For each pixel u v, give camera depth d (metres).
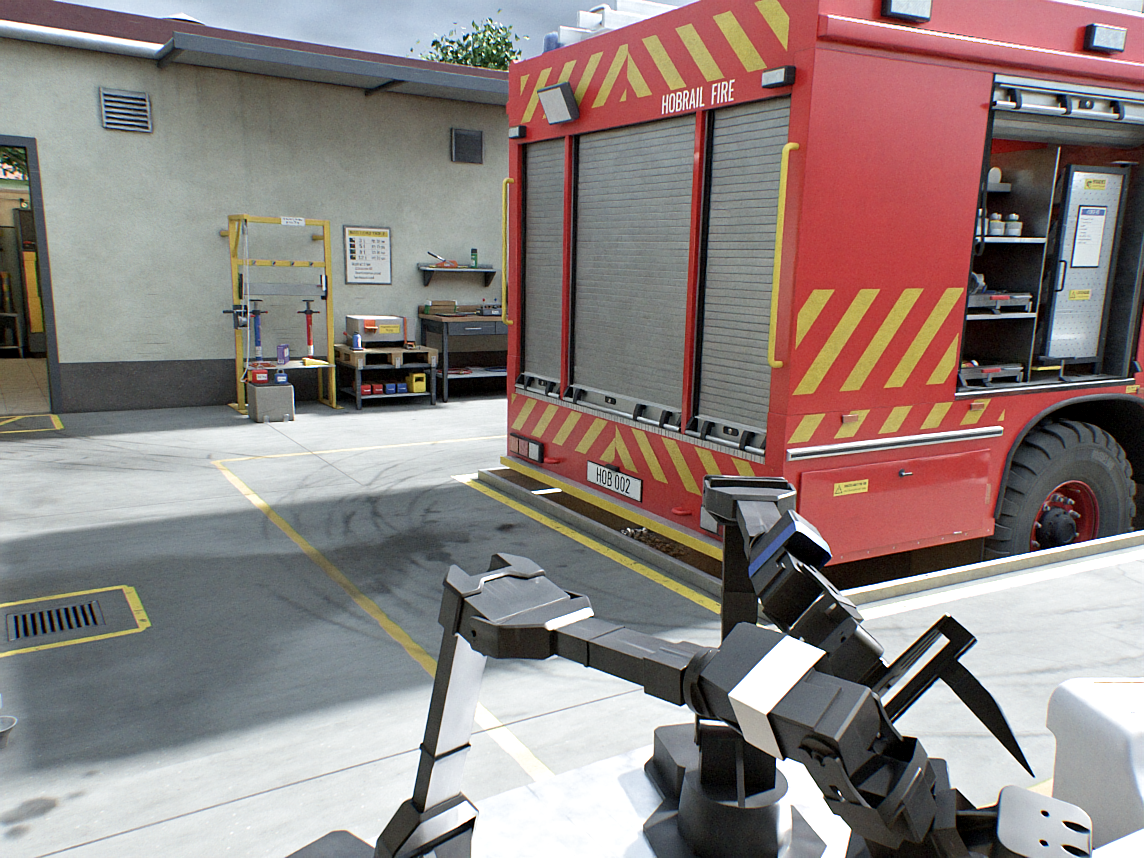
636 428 4.827
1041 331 4.884
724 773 1.161
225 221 8.562
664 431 4.623
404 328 9.042
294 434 7.519
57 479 5.967
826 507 4.076
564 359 5.401
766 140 3.952
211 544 4.735
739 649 0.654
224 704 3.110
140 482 5.927
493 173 9.776
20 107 7.707
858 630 0.700
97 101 7.950
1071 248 4.845
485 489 5.908
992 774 2.812
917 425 4.307
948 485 4.458
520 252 5.800
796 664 0.623
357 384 8.676
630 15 5.146
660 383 4.706
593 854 1.161
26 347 12.187
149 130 8.126
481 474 6.135
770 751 0.620
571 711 3.085
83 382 8.217
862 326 4.026
